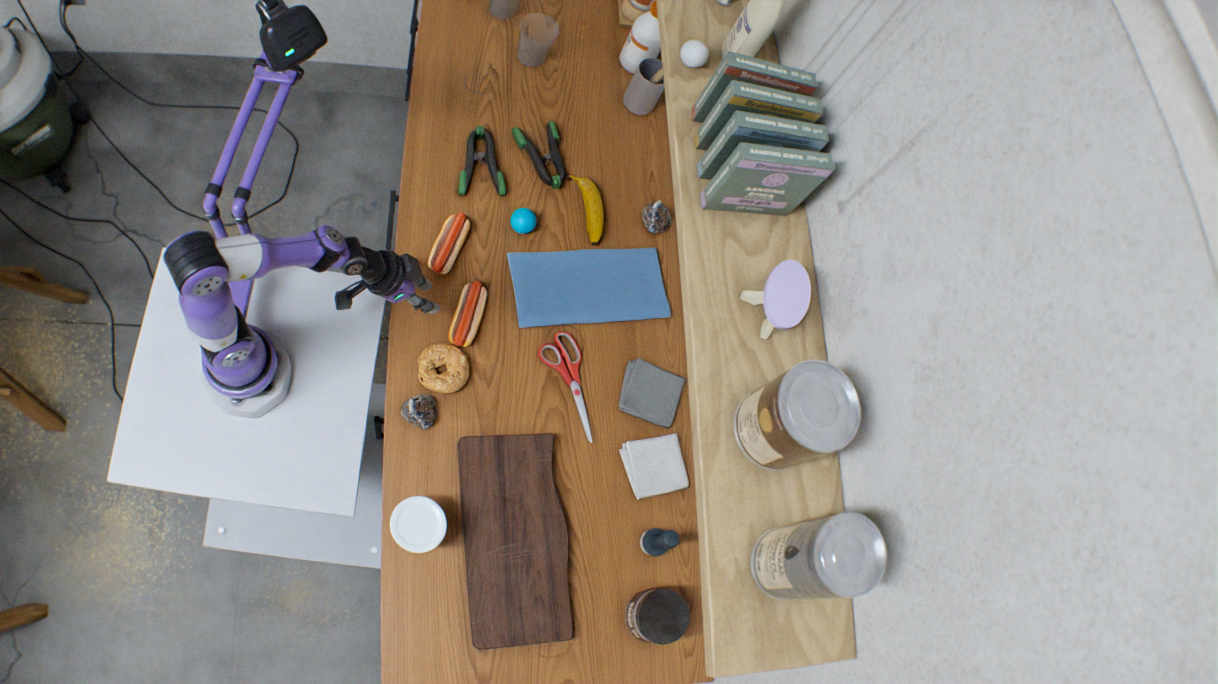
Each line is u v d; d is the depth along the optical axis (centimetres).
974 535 69.7
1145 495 50.7
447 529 121.8
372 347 125.3
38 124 175.4
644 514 132.4
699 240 98.6
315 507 114.4
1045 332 62.5
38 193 198.5
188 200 213.4
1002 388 67.6
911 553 79.2
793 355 97.3
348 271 99.0
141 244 204.8
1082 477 57.2
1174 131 47.6
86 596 171.2
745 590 85.3
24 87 163.7
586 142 153.6
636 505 132.6
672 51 108.2
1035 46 62.9
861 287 92.1
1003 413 67.2
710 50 110.5
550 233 144.5
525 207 144.7
